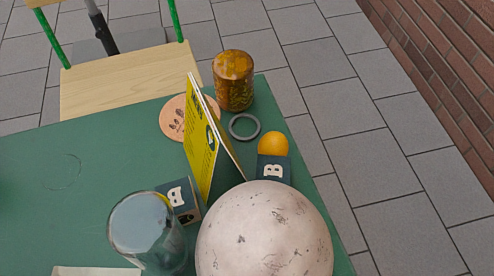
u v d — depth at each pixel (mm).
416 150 1316
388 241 1118
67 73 957
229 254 250
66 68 963
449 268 1061
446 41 1259
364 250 1103
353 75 1554
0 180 464
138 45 1622
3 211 438
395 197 1207
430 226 1142
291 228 249
